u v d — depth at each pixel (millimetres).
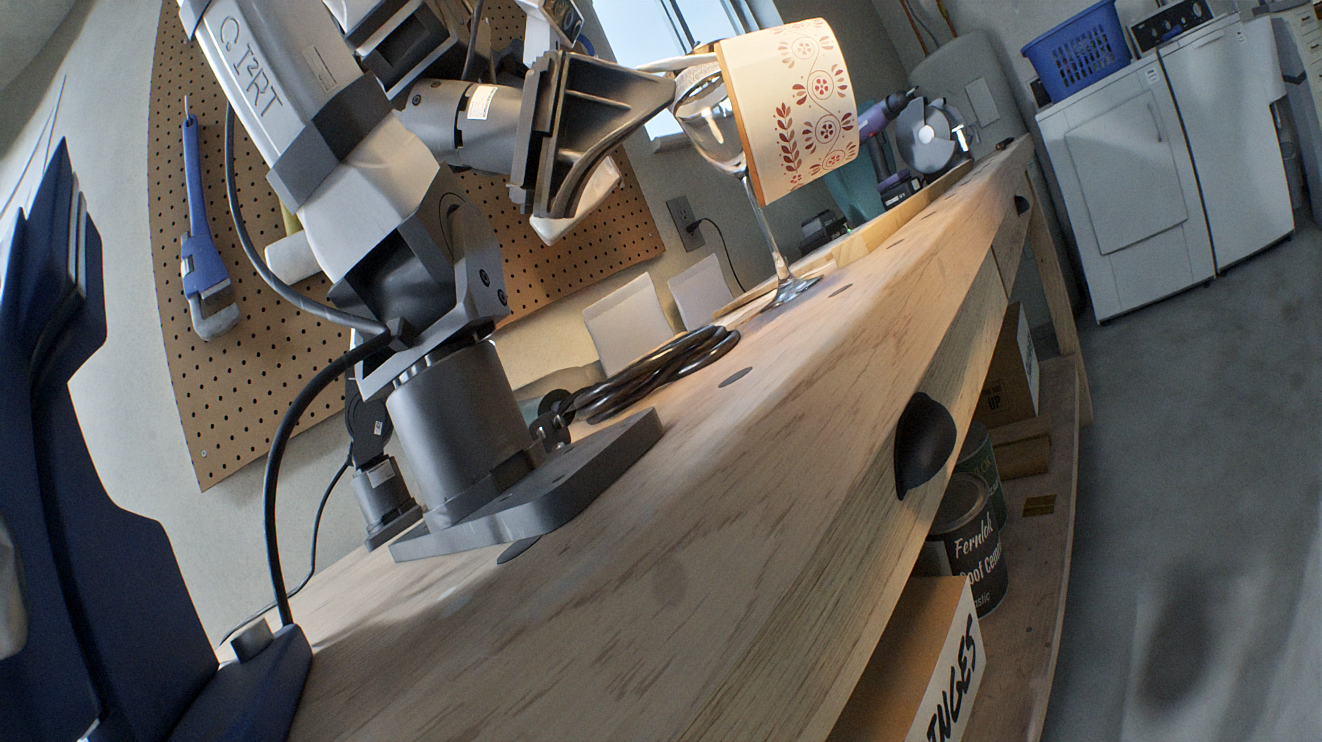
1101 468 1090
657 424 188
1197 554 604
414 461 196
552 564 114
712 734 174
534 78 288
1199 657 430
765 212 1309
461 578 145
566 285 848
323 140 160
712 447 138
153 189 400
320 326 572
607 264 914
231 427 464
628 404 336
